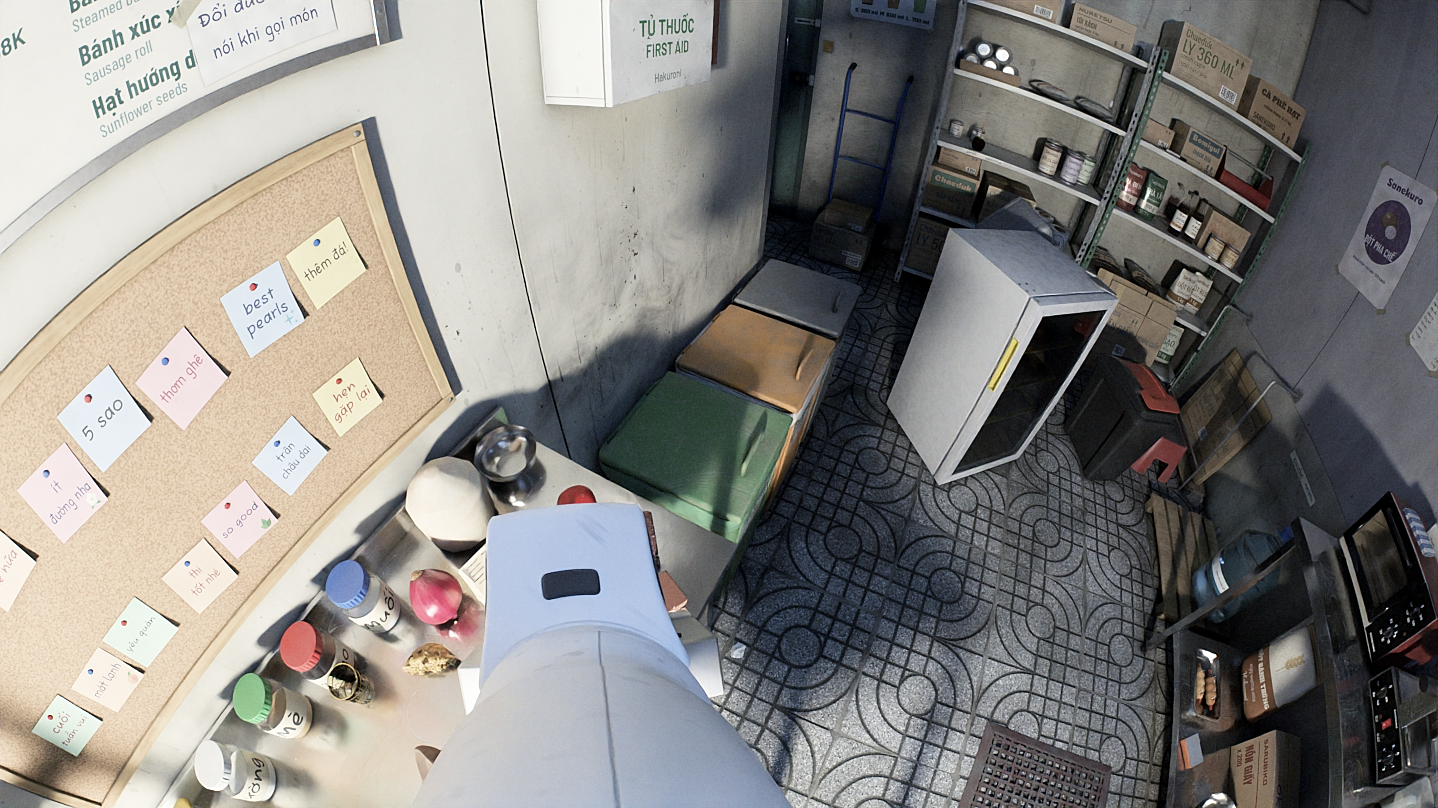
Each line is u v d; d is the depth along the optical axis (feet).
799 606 4.638
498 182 2.030
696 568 2.182
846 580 4.847
